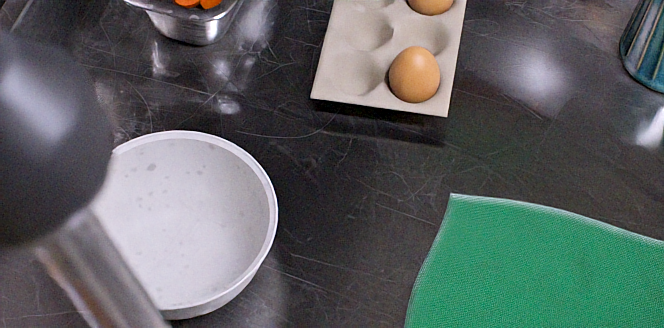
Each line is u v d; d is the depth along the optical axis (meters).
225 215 1.021
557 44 1.134
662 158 1.060
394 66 1.062
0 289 0.993
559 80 1.110
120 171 0.999
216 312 0.980
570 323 0.969
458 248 1.009
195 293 0.986
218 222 1.022
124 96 1.104
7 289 0.993
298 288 0.991
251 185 0.992
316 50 1.132
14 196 0.249
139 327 0.313
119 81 1.113
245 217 1.008
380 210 1.033
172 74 1.117
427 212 1.031
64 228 0.263
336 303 0.983
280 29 1.146
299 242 1.016
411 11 1.125
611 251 1.006
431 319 0.972
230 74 1.117
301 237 1.018
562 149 1.066
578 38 1.137
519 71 1.116
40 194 0.252
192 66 1.122
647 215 1.027
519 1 1.164
